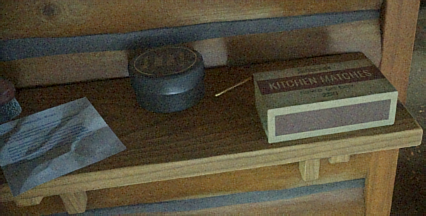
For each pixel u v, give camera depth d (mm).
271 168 681
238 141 457
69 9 517
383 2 581
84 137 470
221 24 564
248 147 449
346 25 593
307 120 447
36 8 511
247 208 721
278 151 446
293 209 734
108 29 546
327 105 443
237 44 579
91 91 544
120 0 522
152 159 439
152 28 555
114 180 433
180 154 444
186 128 477
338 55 594
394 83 636
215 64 584
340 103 445
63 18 522
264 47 586
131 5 528
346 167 702
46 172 428
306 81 472
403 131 461
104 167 432
